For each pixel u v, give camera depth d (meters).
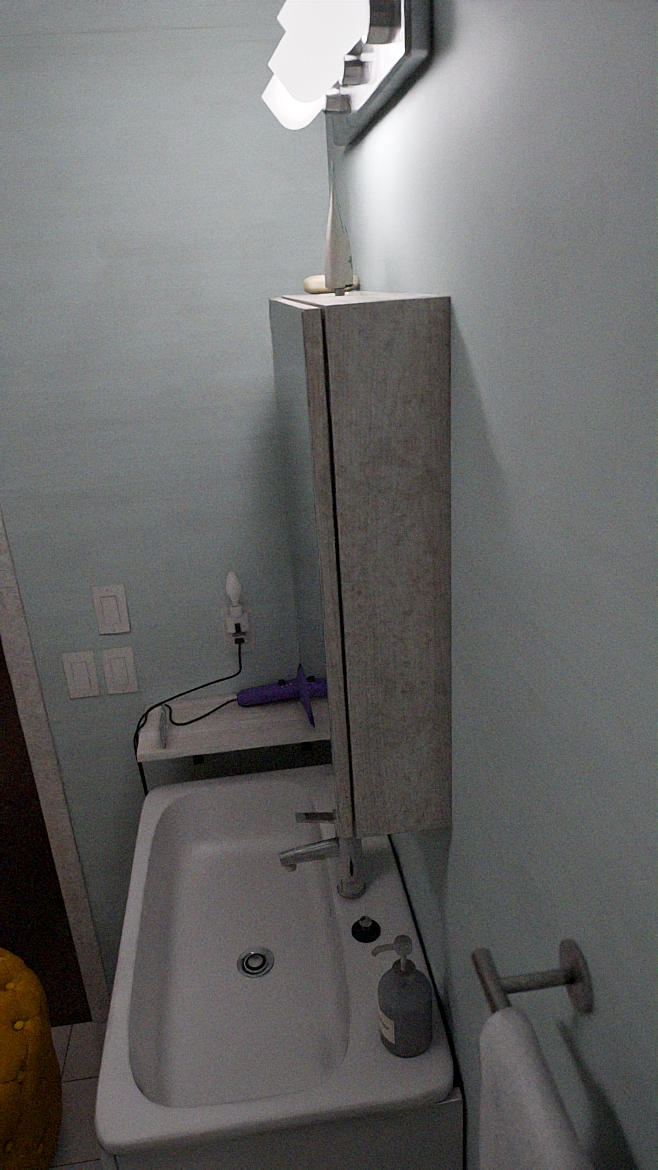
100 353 1.492
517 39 0.515
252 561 1.679
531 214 0.522
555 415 0.516
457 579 0.810
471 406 0.700
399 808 0.936
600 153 0.421
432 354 0.747
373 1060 1.056
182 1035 1.259
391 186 0.927
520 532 0.606
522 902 0.700
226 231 1.441
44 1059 1.663
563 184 0.469
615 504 0.445
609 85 0.404
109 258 1.434
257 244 1.455
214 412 1.557
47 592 1.651
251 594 1.706
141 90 1.346
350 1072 1.043
